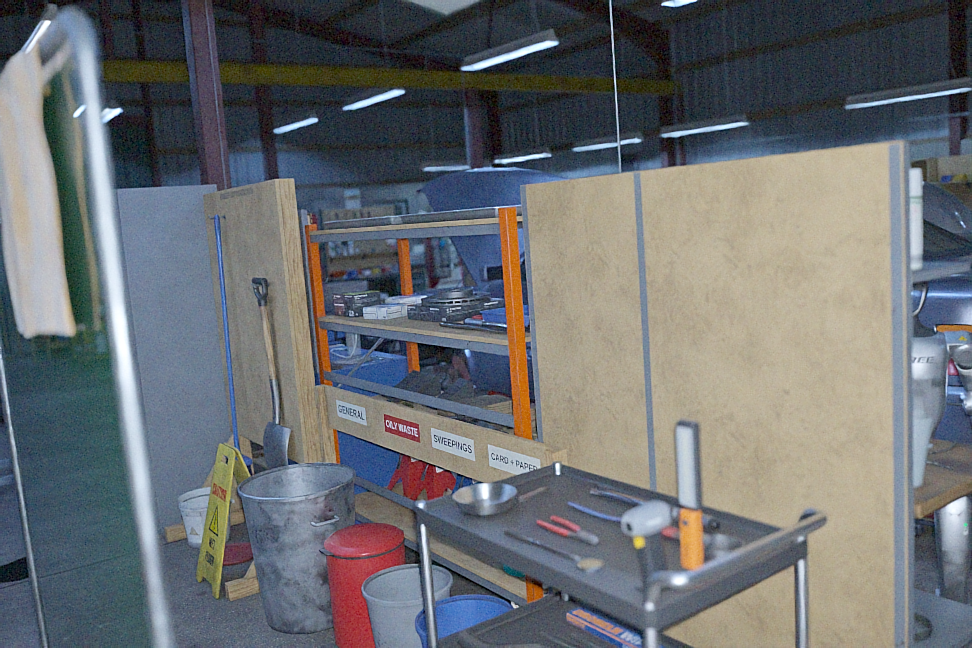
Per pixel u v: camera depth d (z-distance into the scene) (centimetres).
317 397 368.8
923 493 174.9
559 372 250.0
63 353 136.7
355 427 349.1
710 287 200.5
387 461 413.2
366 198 1625.3
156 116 1414.7
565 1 1262.2
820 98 1182.5
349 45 1567.3
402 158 1690.3
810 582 188.7
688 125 1271.0
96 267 107.0
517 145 1737.3
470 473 282.8
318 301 381.4
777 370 188.4
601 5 1303.2
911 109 1080.8
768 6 1229.0
